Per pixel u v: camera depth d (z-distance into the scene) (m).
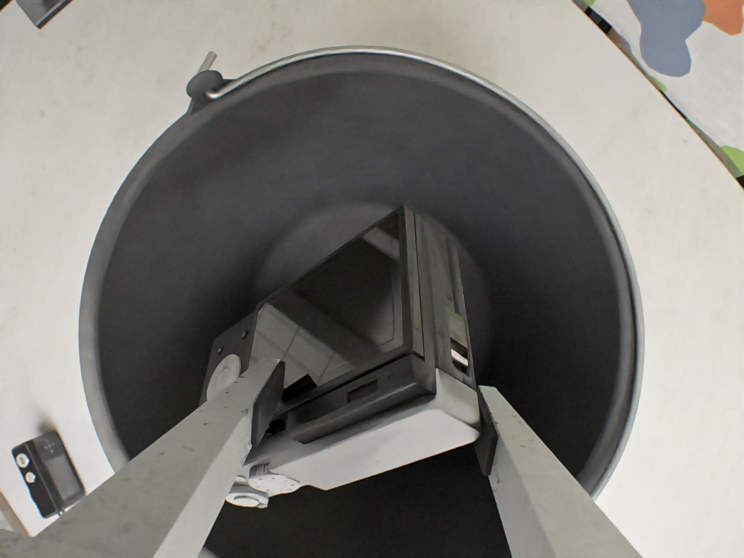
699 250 0.524
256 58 0.544
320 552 0.295
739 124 0.482
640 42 0.516
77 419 0.523
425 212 0.505
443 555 0.278
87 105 0.544
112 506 0.077
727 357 0.516
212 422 0.111
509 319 0.451
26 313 0.530
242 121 0.291
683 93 0.510
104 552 0.067
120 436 0.261
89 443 0.521
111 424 0.259
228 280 0.448
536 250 0.356
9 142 0.543
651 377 0.516
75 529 0.070
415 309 0.137
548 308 0.361
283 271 0.521
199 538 0.090
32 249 0.535
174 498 0.082
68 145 0.541
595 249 0.274
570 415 0.297
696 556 0.503
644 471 0.510
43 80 0.547
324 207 0.508
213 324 0.428
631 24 0.513
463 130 0.309
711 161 0.529
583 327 0.305
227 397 0.125
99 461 0.519
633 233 0.526
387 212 0.520
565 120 0.534
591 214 0.263
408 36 0.543
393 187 0.466
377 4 0.545
